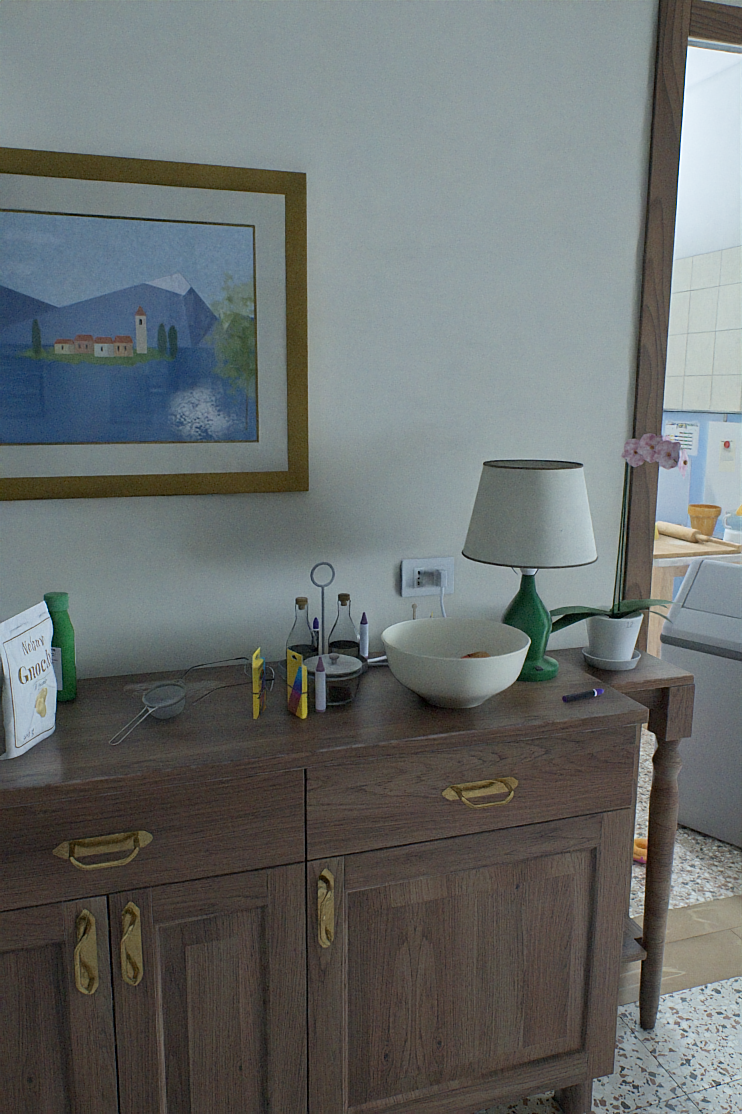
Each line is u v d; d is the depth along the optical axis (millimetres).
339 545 1734
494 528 1539
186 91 1499
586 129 1740
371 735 1353
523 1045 1541
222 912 1311
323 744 1317
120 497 1586
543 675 1611
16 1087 1259
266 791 1297
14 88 1418
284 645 1736
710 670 2633
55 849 1211
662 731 1759
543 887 1492
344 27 1561
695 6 1754
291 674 1438
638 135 1778
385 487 1743
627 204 1798
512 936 1490
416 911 1420
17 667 1255
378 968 1417
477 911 1458
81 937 1218
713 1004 1980
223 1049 1354
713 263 3967
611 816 1509
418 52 1610
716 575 2728
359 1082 1450
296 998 1377
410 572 1785
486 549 1548
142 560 1618
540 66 1688
